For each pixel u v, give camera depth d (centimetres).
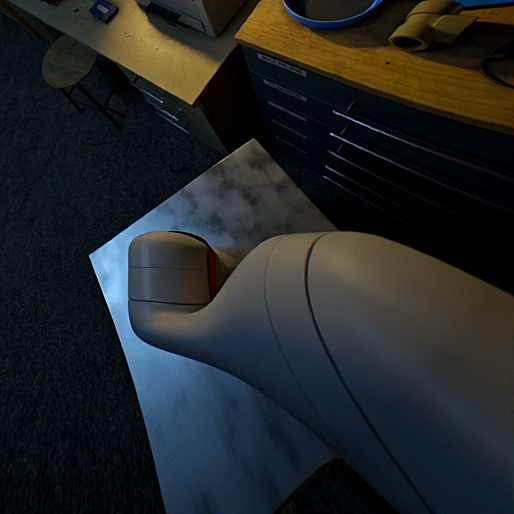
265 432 53.0
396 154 78.9
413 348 16.9
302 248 22.0
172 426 56.8
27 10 151.6
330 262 19.9
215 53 98.3
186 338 29.4
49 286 165.2
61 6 141.9
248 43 76.6
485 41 59.4
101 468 131.7
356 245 20.1
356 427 19.0
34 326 159.8
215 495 53.7
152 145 175.2
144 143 177.7
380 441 18.4
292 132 110.3
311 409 20.8
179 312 34.1
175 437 56.4
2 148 222.1
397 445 17.8
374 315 17.7
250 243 61.6
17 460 144.2
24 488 140.7
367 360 17.7
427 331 17.0
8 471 144.6
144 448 127.8
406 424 17.2
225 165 69.8
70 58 163.9
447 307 17.4
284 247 23.2
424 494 17.9
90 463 133.4
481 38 59.7
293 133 110.5
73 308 155.5
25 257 178.1
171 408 57.4
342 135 79.6
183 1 94.4
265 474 52.4
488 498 16.3
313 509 112.6
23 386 151.8
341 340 18.4
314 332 19.4
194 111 110.3
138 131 182.6
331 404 19.5
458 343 16.6
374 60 63.4
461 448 16.4
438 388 16.5
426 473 17.4
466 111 55.8
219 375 56.2
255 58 82.2
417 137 68.2
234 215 64.8
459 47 59.9
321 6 72.2
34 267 173.2
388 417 17.6
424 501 18.4
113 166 179.6
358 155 92.2
